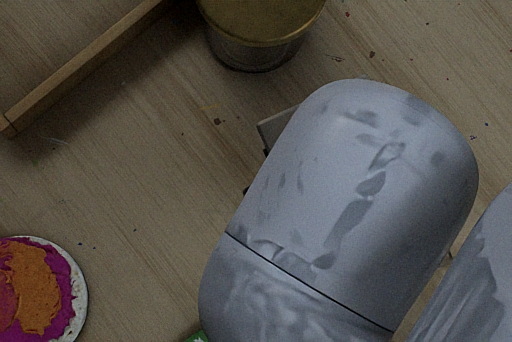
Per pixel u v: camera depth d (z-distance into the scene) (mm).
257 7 701
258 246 383
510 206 337
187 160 793
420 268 380
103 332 770
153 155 793
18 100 790
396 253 372
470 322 323
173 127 797
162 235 783
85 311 767
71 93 799
